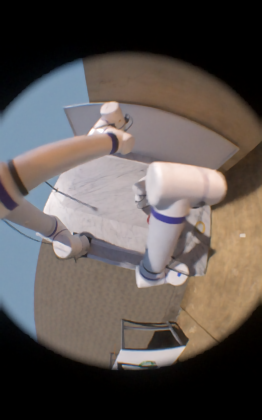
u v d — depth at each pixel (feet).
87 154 0.904
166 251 1.176
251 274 1.534
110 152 1.186
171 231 0.997
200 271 2.678
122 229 3.007
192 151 2.959
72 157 0.784
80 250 2.235
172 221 0.933
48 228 1.636
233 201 3.265
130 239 2.934
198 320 2.514
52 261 4.821
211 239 4.240
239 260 2.262
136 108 2.079
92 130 1.300
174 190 0.752
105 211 3.136
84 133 3.222
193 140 2.539
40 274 4.457
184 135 2.502
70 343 2.849
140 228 3.041
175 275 1.736
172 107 1.838
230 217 3.315
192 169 0.774
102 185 3.392
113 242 2.885
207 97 1.163
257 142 1.302
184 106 1.685
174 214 0.891
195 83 0.960
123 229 3.009
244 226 2.479
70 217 3.023
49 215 1.814
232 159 2.483
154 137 2.946
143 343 3.335
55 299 4.067
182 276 1.729
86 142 0.842
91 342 3.160
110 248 2.738
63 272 4.701
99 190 3.332
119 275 4.907
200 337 1.807
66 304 4.060
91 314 4.016
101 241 2.873
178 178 0.733
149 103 1.907
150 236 1.215
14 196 0.462
